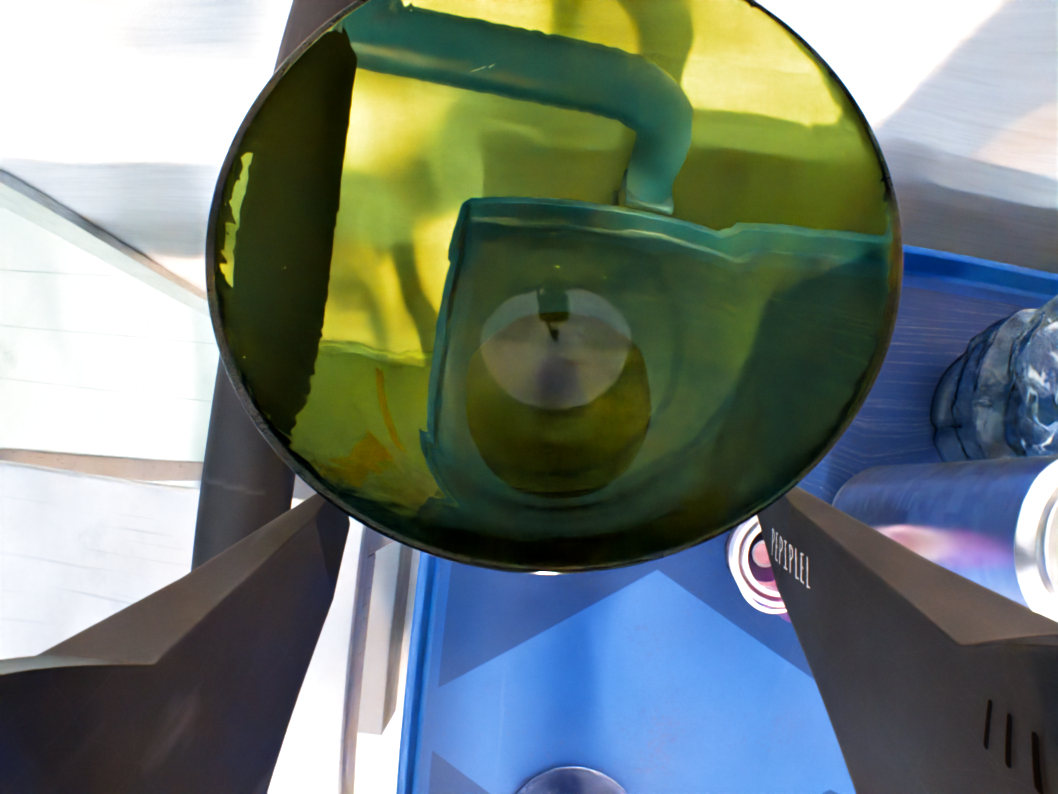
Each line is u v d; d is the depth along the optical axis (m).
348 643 0.348
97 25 0.280
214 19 0.274
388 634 0.863
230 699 0.085
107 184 0.474
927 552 0.230
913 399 0.327
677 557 0.315
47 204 0.500
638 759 0.303
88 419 1.203
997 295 0.335
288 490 0.195
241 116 0.368
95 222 0.565
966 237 0.430
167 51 0.299
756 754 0.304
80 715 0.059
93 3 0.266
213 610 0.082
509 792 0.300
